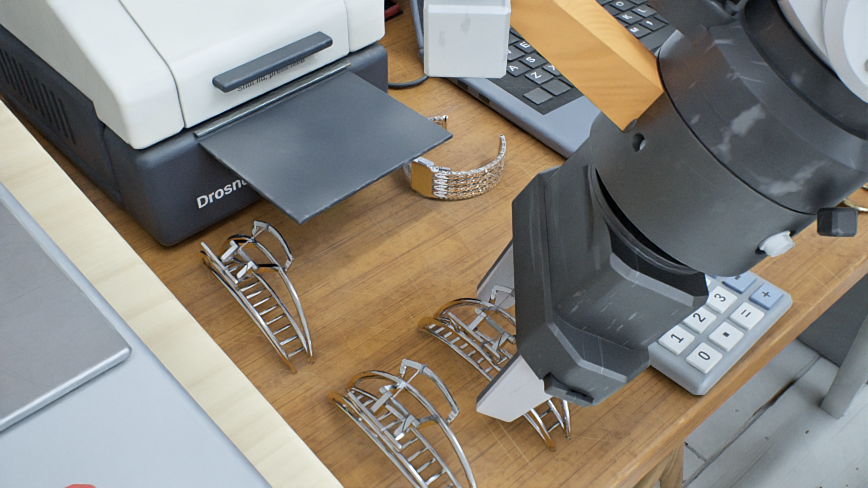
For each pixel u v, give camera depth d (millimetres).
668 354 458
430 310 496
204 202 520
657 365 460
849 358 1262
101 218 311
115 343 206
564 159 604
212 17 484
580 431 437
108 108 466
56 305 215
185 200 508
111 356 204
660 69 305
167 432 194
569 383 350
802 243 544
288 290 462
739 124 279
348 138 498
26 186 324
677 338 463
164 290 286
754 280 497
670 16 290
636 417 443
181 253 527
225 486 184
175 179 494
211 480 185
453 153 607
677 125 294
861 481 1259
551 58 289
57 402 199
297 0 510
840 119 277
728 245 308
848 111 274
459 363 468
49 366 201
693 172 294
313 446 427
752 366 479
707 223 302
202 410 203
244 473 187
